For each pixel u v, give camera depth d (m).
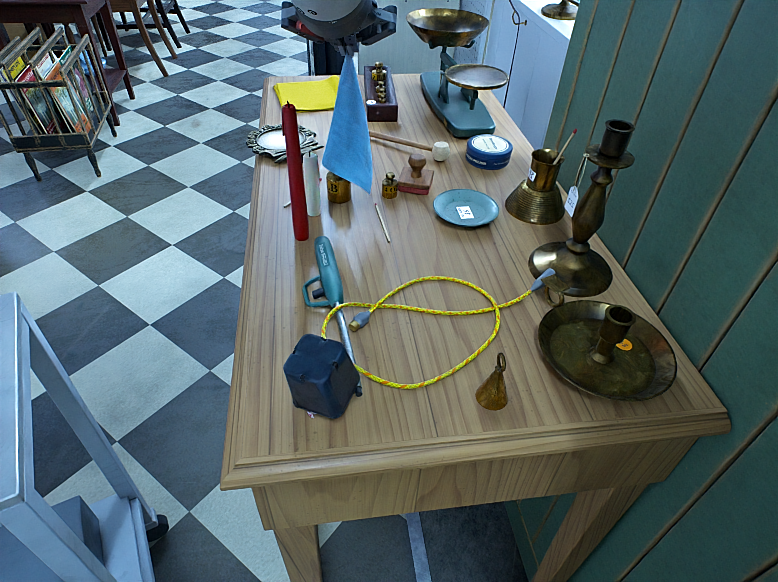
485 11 1.618
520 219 0.774
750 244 0.490
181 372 1.538
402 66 2.173
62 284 1.807
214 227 2.087
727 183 0.516
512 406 0.525
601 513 0.703
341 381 0.480
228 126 2.776
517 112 1.424
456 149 0.940
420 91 1.141
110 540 0.967
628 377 0.554
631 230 0.676
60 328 1.653
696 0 0.536
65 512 0.904
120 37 3.826
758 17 0.464
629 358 0.574
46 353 0.748
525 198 0.766
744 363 0.507
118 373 1.527
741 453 0.523
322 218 0.763
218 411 1.440
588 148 0.588
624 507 0.700
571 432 0.508
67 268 1.872
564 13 1.220
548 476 0.585
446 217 0.755
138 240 2.008
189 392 1.485
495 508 1.259
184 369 1.546
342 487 0.536
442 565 1.158
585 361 0.568
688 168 0.565
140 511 1.034
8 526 0.512
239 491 1.271
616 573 0.772
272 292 0.640
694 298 0.569
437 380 0.542
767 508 0.491
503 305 0.629
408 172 0.833
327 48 1.853
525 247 0.726
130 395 1.471
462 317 0.618
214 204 2.212
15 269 1.859
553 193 0.760
